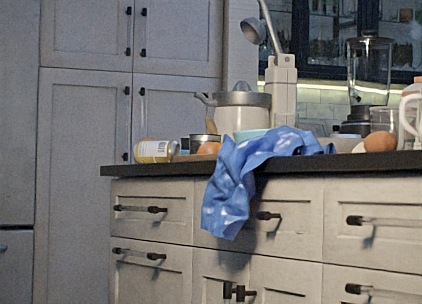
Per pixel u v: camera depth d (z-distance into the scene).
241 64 4.804
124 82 4.652
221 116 3.151
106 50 4.634
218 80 4.814
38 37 4.367
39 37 4.371
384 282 1.901
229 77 4.780
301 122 5.454
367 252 1.954
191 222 2.677
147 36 4.696
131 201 3.088
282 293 2.254
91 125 4.600
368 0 5.435
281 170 2.211
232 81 4.785
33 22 4.361
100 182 4.607
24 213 4.325
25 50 4.345
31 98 4.349
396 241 1.875
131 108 4.670
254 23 3.187
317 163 2.079
